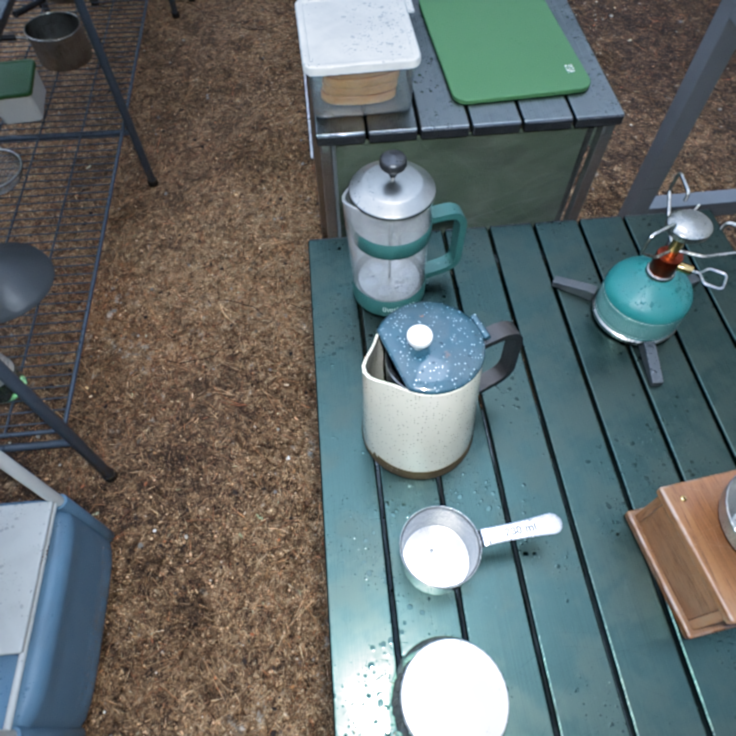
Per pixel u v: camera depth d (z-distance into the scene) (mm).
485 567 605
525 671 555
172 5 2481
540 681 551
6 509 1075
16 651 951
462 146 894
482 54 906
